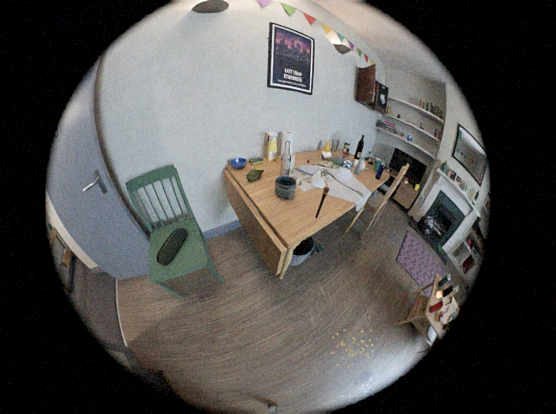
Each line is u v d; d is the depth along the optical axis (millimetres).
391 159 1771
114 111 300
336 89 998
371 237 1312
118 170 513
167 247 689
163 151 667
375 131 1924
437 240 969
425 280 647
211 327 637
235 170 901
